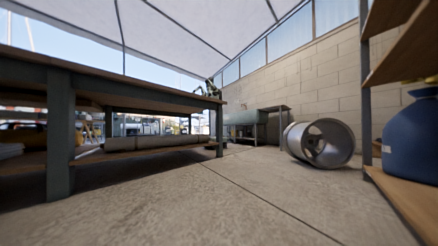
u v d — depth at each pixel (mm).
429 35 293
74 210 451
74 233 350
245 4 1817
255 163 1046
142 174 811
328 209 443
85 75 594
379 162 1041
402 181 467
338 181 676
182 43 2540
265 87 2379
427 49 346
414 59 396
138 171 871
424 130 434
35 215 426
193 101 1064
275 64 2201
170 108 1558
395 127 502
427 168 430
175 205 475
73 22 2000
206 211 439
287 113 1924
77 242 322
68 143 539
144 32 2236
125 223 386
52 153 507
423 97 470
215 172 845
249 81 2729
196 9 1853
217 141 1296
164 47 2630
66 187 532
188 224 379
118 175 798
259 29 2280
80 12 1835
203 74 3933
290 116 1982
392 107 1177
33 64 490
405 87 1119
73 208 463
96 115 5176
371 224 372
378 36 1246
